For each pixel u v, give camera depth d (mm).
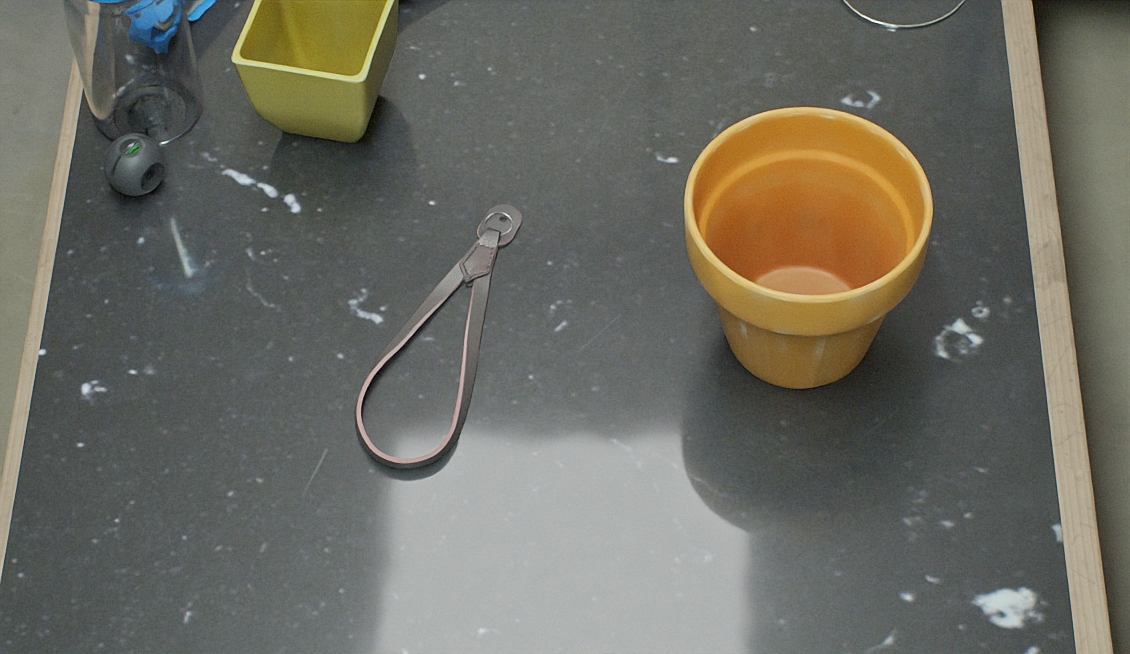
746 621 1432
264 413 1525
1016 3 1703
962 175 1615
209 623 1442
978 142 1630
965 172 1616
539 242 1594
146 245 1603
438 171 1631
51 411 1531
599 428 1511
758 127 1482
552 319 1559
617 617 1436
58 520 1486
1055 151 2813
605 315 1559
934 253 1579
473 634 1432
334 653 1428
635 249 1588
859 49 1680
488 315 1562
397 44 1696
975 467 1486
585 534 1468
